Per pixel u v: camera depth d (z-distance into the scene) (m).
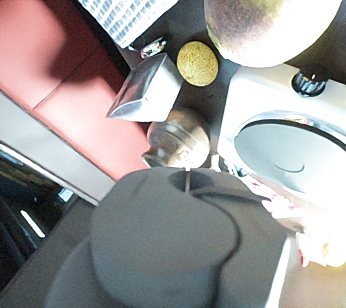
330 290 0.744
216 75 0.367
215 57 0.327
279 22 0.150
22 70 0.677
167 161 0.435
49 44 0.712
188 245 0.056
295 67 0.280
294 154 0.316
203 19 0.295
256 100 0.289
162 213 0.071
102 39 0.896
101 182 1.061
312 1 0.143
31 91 0.711
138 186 0.093
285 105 0.269
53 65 0.737
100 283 0.055
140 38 0.378
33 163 0.806
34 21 0.666
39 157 0.816
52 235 1.409
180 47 0.359
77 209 1.455
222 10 0.162
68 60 0.768
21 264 4.315
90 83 0.849
